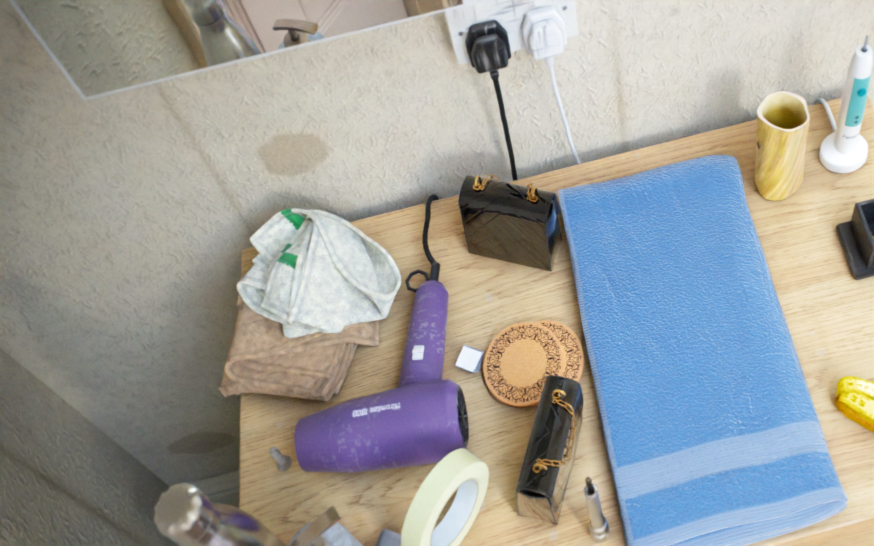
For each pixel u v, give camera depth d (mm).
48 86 1010
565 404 979
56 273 1245
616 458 1023
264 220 1253
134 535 1459
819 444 1013
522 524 1021
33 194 1127
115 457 1567
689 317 1101
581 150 1281
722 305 1104
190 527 788
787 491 987
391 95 1128
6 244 1183
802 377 1058
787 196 1189
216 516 826
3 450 1174
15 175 1098
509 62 1128
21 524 1115
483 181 1133
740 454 1014
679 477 1008
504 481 1047
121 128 1077
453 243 1210
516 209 1116
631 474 1012
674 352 1081
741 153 1234
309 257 1127
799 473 995
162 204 1187
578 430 1030
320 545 877
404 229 1228
